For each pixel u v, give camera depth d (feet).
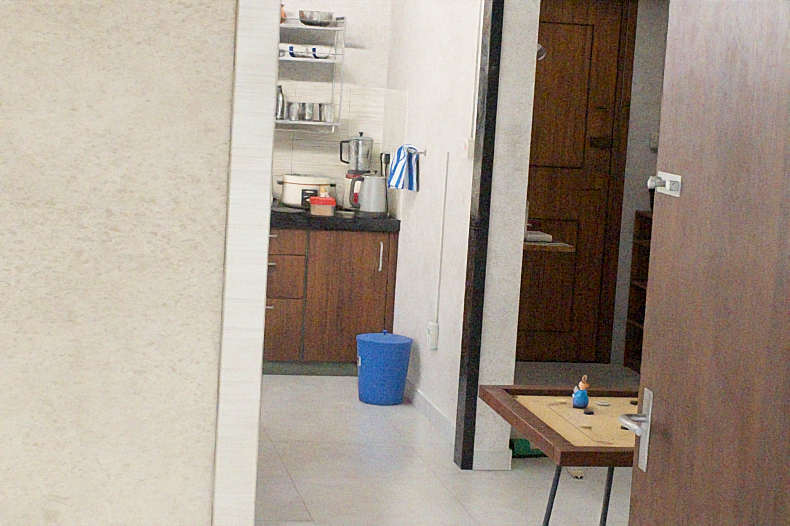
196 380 6.405
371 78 29.190
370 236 27.617
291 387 26.751
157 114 6.244
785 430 8.103
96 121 6.201
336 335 27.721
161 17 6.200
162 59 6.221
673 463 9.678
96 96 6.189
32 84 6.136
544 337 30.503
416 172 26.550
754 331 8.543
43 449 6.320
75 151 6.198
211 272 6.362
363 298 27.732
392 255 27.736
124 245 6.281
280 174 29.062
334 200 27.519
